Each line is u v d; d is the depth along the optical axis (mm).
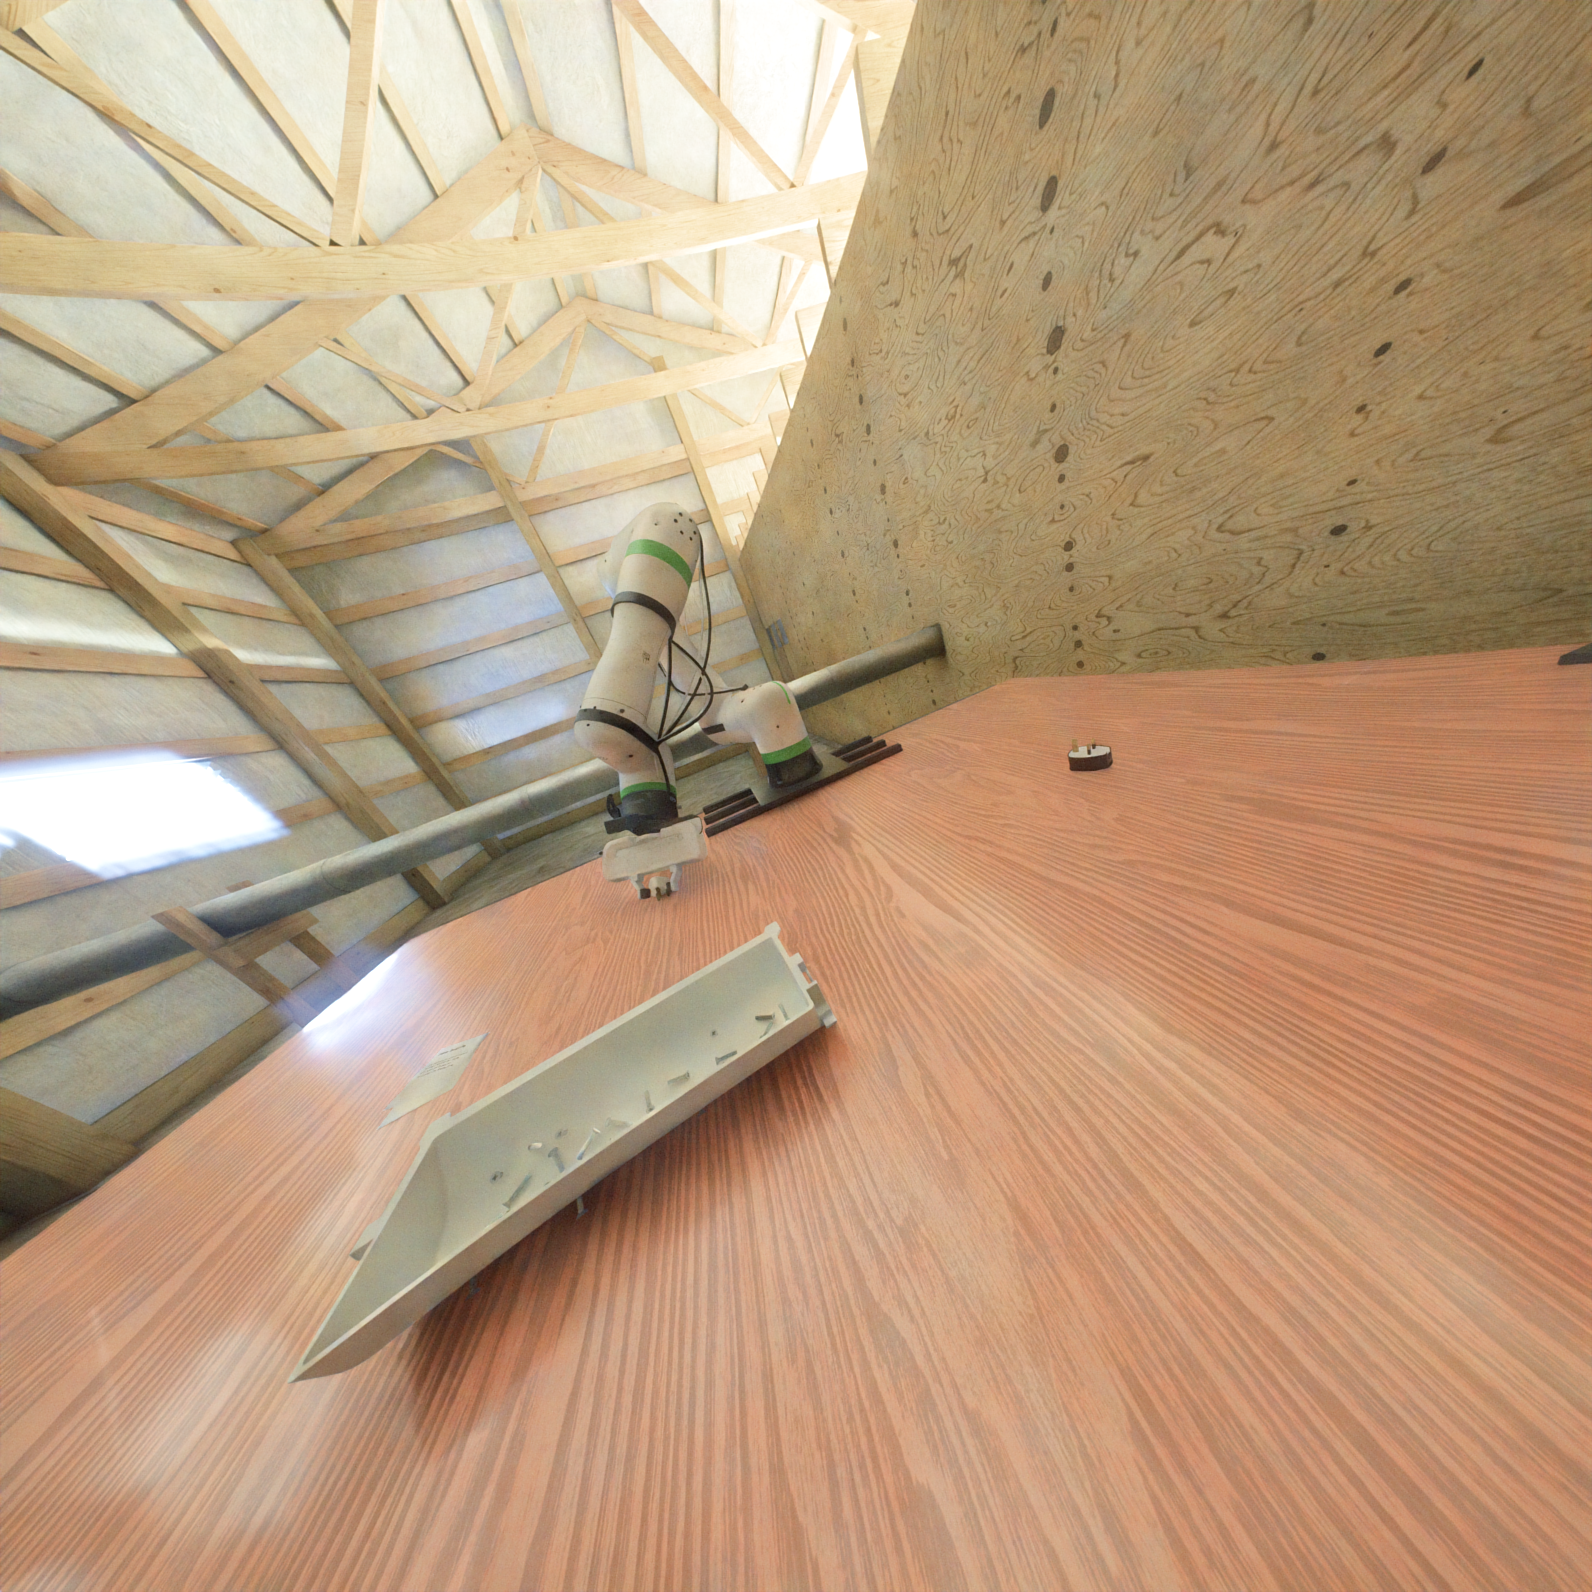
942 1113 294
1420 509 786
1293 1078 255
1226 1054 273
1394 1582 158
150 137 2305
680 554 784
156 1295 413
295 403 3672
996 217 1198
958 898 488
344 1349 261
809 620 3931
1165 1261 211
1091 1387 191
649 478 5175
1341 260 778
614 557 855
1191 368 955
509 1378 261
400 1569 227
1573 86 643
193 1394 331
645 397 3882
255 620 4111
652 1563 198
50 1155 2054
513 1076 479
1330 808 427
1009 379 1308
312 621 4526
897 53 1452
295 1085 630
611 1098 385
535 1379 256
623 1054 399
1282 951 318
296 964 3118
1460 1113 230
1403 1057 252
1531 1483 166
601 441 4974
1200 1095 259
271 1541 255
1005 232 1189
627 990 548
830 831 777
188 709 3282
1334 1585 159
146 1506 293
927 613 2171
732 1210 287
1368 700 575
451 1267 273
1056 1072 293
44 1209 2072
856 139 3452
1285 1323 192
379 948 3659
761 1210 281
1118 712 815
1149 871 427
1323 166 774
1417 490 782
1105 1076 282
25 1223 2060
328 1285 353
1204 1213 220
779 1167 299
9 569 2943
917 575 2115
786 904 603
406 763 4939
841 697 4015
